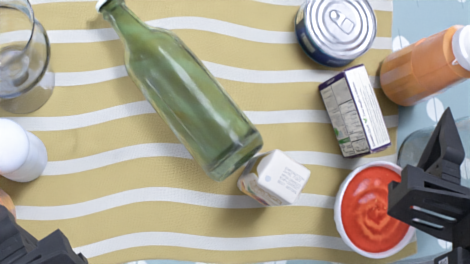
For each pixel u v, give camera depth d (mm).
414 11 620
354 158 601
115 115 610
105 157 605
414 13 620
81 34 621
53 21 623
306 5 579
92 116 611
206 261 591
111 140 607
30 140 509
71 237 597
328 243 591
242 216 595
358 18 580
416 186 373
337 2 582
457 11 620
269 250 591
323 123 606
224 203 598
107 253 594
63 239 318
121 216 598
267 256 590
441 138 408
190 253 592
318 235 592
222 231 595
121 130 608
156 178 602
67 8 624
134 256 593
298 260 590
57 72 617
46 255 314
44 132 610
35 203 600
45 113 612
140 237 595
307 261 590
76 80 615
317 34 579
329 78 611
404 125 604
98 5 583
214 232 595
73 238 596
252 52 616
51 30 622
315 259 589
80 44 620
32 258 318
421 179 385
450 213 382
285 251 590
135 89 613
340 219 552
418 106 607
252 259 590
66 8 624
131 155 604
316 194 597
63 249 311
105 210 599
